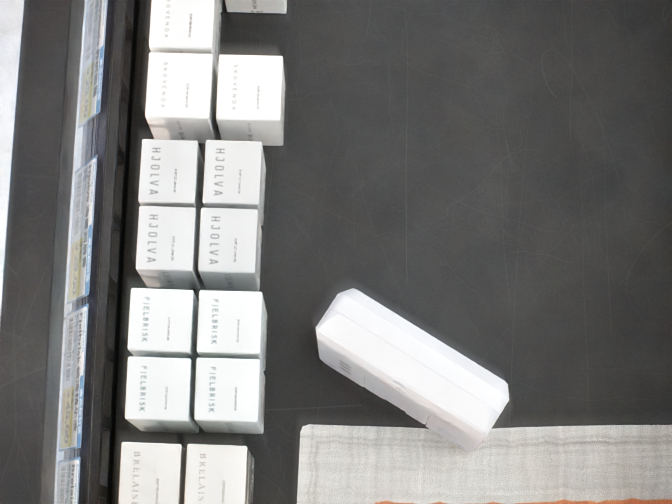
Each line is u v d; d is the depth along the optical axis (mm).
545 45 805
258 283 769
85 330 777
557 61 804
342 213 788
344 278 782
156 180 742
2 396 559
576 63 804
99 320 742
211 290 719
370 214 788
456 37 806
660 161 794
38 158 576
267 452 765
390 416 769
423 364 682
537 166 793
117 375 772
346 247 785
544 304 779
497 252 784
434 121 797
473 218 788
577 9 809
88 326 781
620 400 770
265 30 806
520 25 807
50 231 571
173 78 754
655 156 794
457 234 786
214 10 764
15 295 567
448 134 796
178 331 714
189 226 738
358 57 804
